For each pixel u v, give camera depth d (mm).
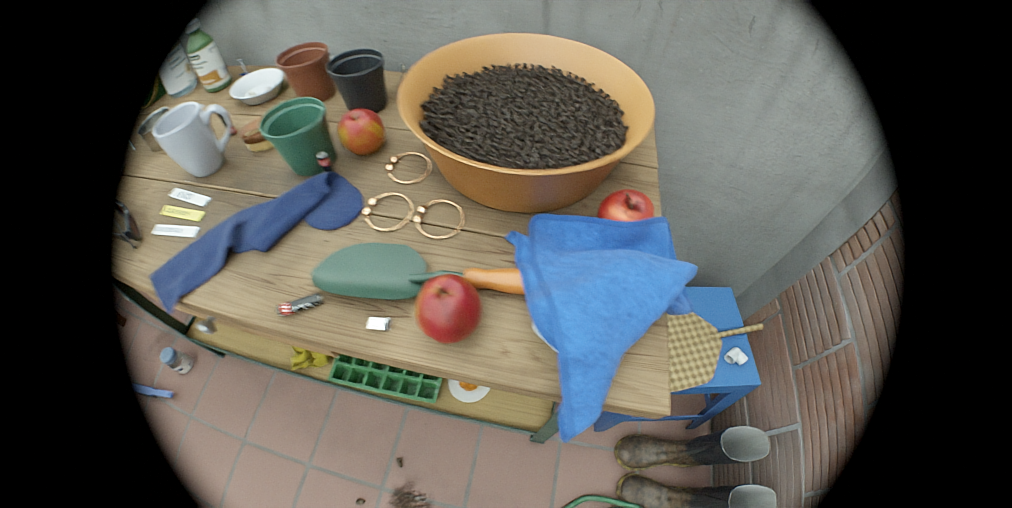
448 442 1087
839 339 670
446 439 1092
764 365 921
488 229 458
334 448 1058
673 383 763
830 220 756
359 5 598
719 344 812
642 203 418
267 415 1100
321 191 476
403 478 1022
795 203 769
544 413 977
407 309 392
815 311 767
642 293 333
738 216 848
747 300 1073
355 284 400
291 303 376
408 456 1058
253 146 530
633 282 334
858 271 646
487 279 386
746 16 488
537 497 1005
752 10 477
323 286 392
